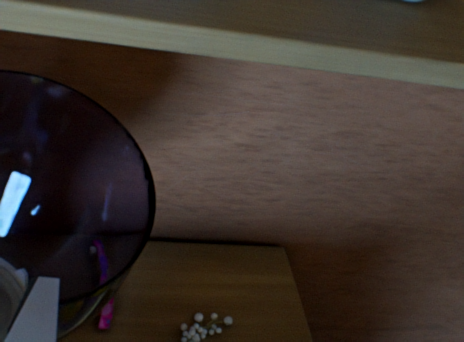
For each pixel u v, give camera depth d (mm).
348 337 1239
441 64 624
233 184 953
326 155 950
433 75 629
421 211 1059
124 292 932
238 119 883
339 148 946
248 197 974
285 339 967
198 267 982
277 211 1002
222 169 932
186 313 943
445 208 1064
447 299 1220
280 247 1039
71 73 797
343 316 1196
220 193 959
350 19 615
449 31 647
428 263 1144
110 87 818
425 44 628
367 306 1190
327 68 603
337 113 906
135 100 836
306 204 1004
